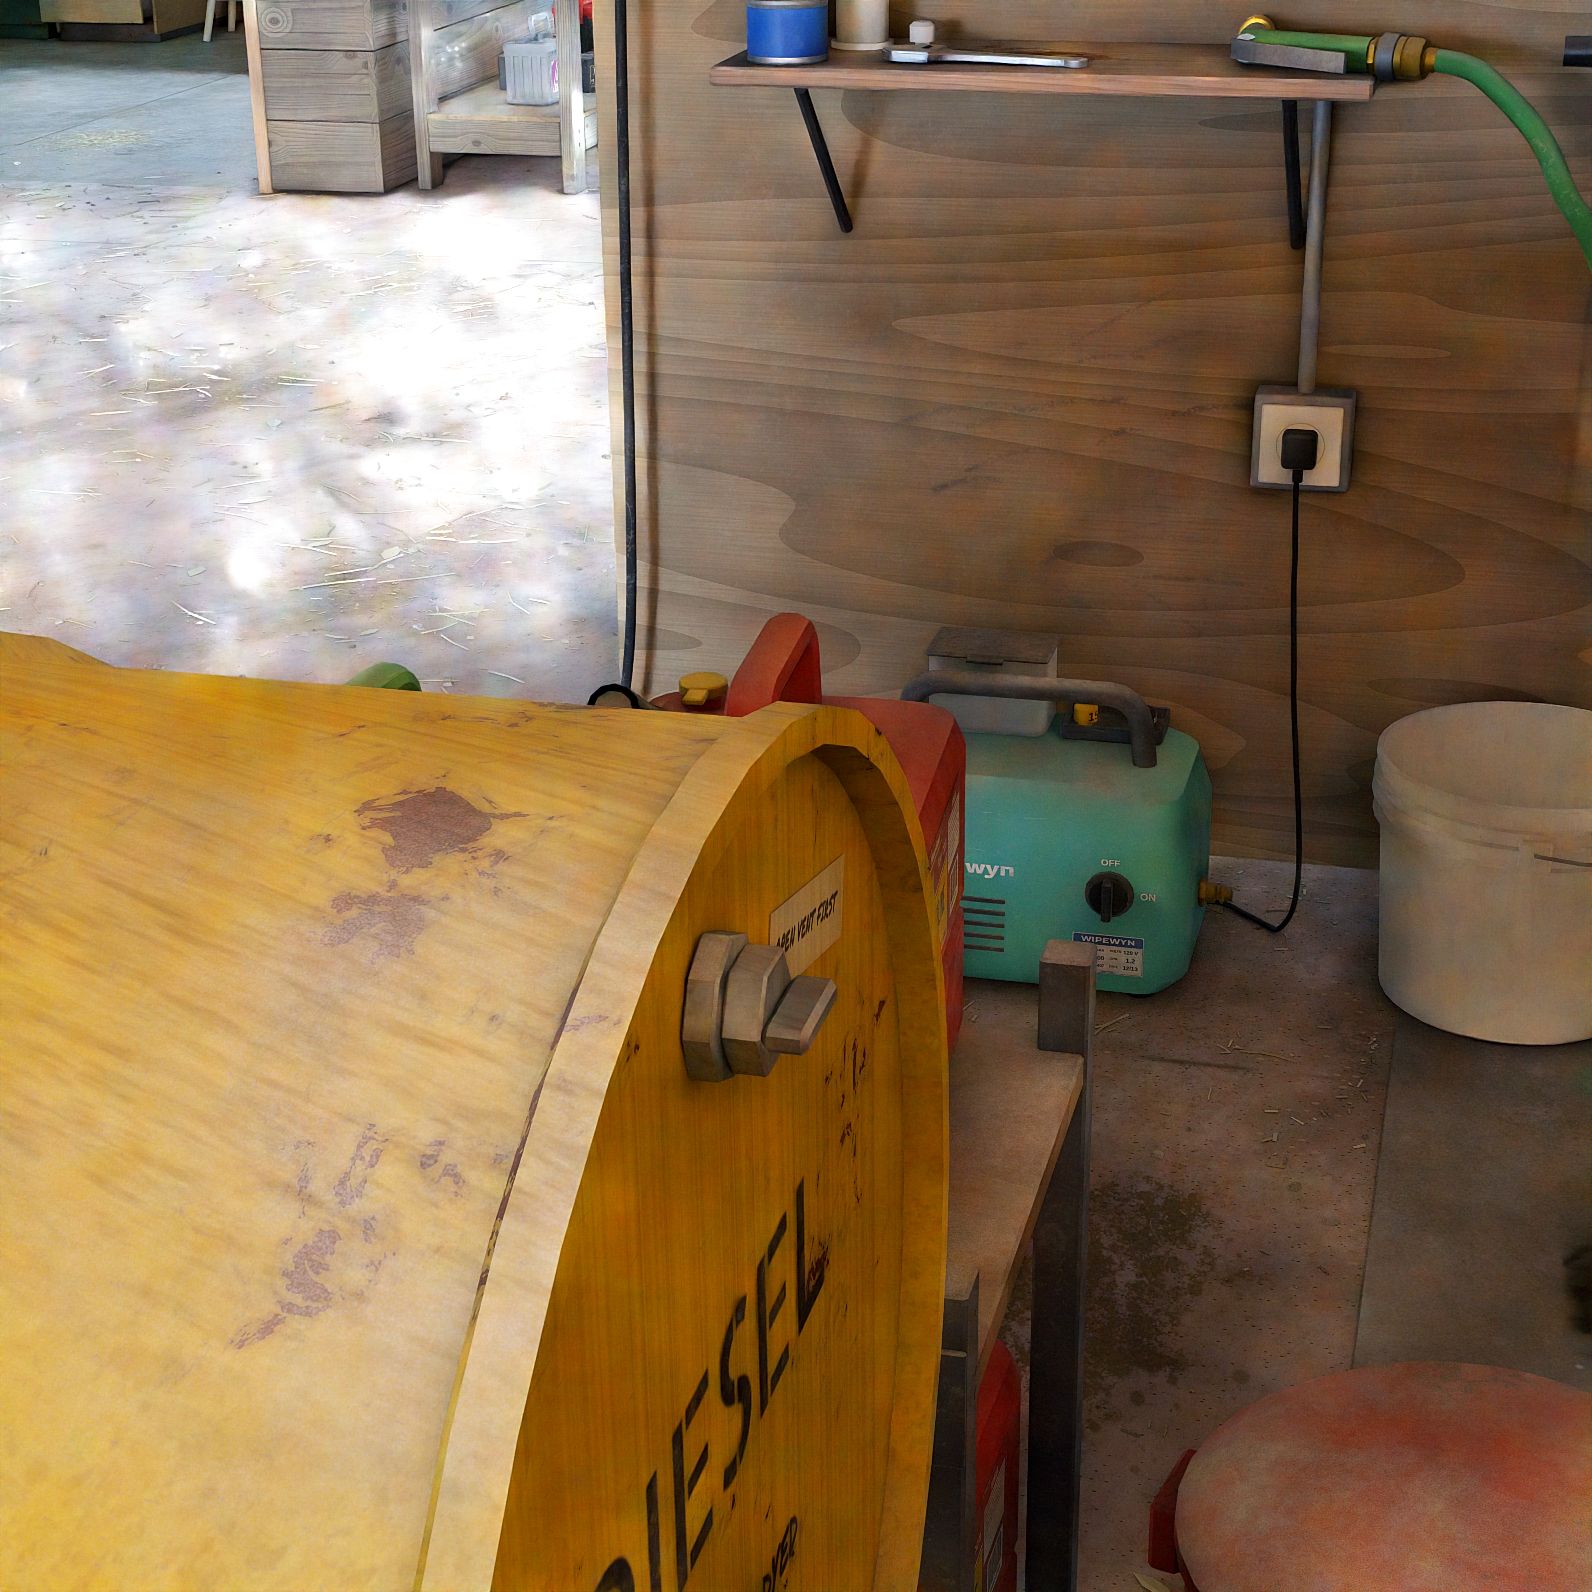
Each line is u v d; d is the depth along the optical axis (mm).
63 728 819
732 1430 880
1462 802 2696
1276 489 2945
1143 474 2976
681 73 2937
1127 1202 2529
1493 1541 1388
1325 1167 2584
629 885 715
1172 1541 1490
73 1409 650
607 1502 750
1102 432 2970
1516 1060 2764
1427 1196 2525
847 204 2945
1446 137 2762
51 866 751
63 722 825
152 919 729
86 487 4766
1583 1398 1510
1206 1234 2478
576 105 7230
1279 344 2885
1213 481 2959
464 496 4689
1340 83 2538
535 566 4323
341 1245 655
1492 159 2759
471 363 5569
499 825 754
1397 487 2911
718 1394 859
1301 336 2849
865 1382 1085
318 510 4624
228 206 7208
